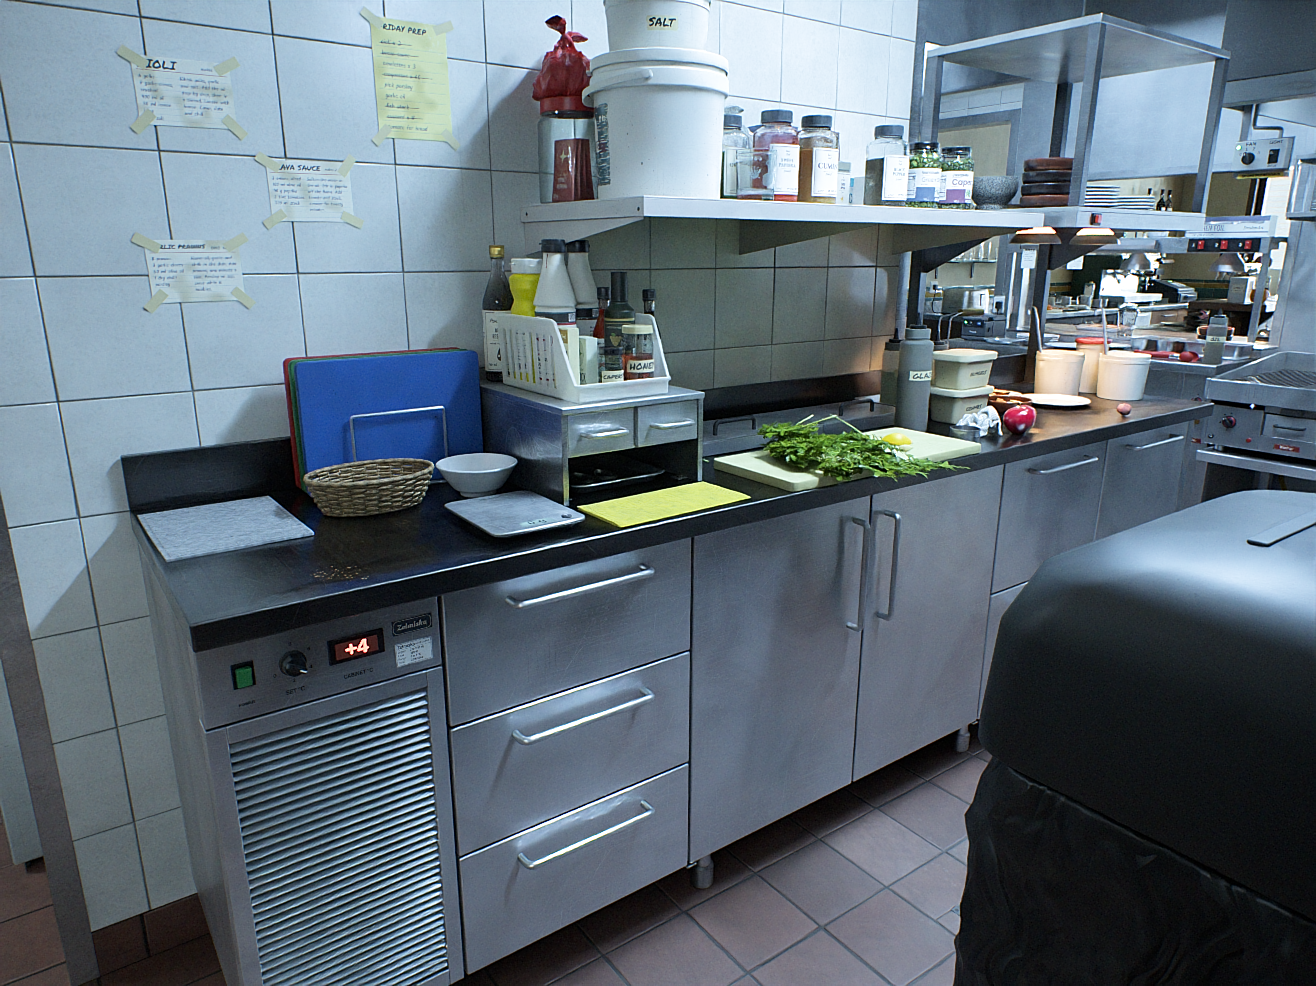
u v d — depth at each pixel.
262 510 1.548
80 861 1.645
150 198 1.486
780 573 1.767
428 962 1.472
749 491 1.691
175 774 1.713
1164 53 2.414
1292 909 0.507
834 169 1.851
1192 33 3.971
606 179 1.659
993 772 0.676
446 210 1.788
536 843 1.545
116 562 1.574
